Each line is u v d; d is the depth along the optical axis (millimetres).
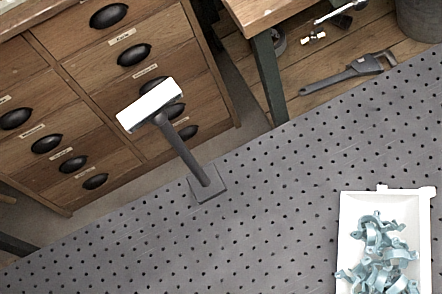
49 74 1299
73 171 1654
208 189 965
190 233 950
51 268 981
